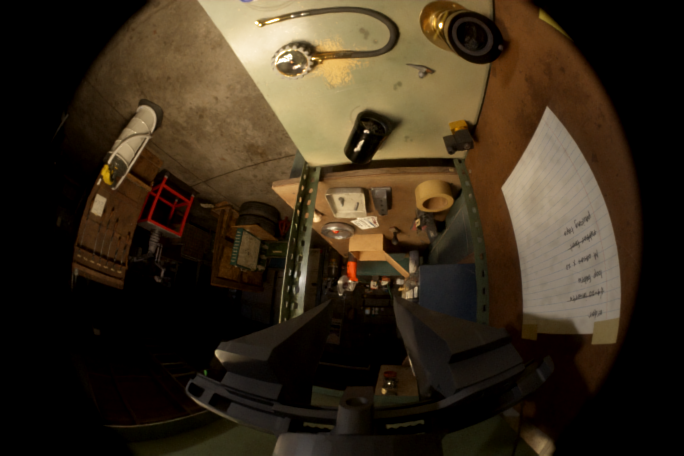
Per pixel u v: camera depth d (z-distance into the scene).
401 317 0.102
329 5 0.122
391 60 0.217
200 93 0.828
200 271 5.453
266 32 0.161
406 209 0.661
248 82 0.847
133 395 0.465
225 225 2.508
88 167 0.895
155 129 0.993
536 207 0.159
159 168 1.450
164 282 3.948
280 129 1.287
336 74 0.258
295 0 0.108
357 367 2.353
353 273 1.123
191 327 3.692
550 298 0.120
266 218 2.508
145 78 0.461
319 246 4.479
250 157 1.599
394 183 0.519
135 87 0.469
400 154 0.454
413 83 0.255
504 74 0.132
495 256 0.288
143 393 0.612
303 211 0.491
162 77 0.550
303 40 0.187
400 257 1.253
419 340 0.074
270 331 0.075
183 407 0.753
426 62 0.205
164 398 0.779
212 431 0.112
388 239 0.995
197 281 5.257
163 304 3.578
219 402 0.052
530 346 0.134
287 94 0.301
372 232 0.913
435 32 0.137
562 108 0.057
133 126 0.636
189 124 1.080
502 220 0.260
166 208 2.742
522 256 0.197
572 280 0.085
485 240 0.335
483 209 0.338
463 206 0.514
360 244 0.935
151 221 1.482
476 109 0.266
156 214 3.060
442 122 0.328
